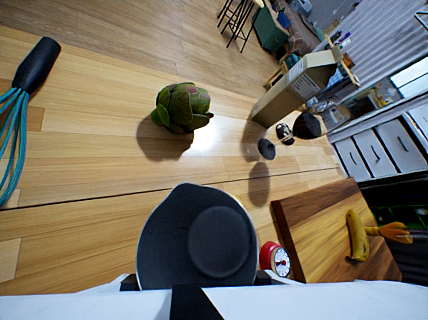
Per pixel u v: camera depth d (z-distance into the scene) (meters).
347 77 1.806
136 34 1.497
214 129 0.357
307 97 0.351
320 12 4.262
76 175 0.199
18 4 1.046
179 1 2.131
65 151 0.202
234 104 0.432
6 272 0.146
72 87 0.234
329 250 0.366
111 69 0.278
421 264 1.364
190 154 0.299
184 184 0.103
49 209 0.176
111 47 1.298
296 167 0.480
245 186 0.342
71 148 0.206
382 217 1.318
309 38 3.185
